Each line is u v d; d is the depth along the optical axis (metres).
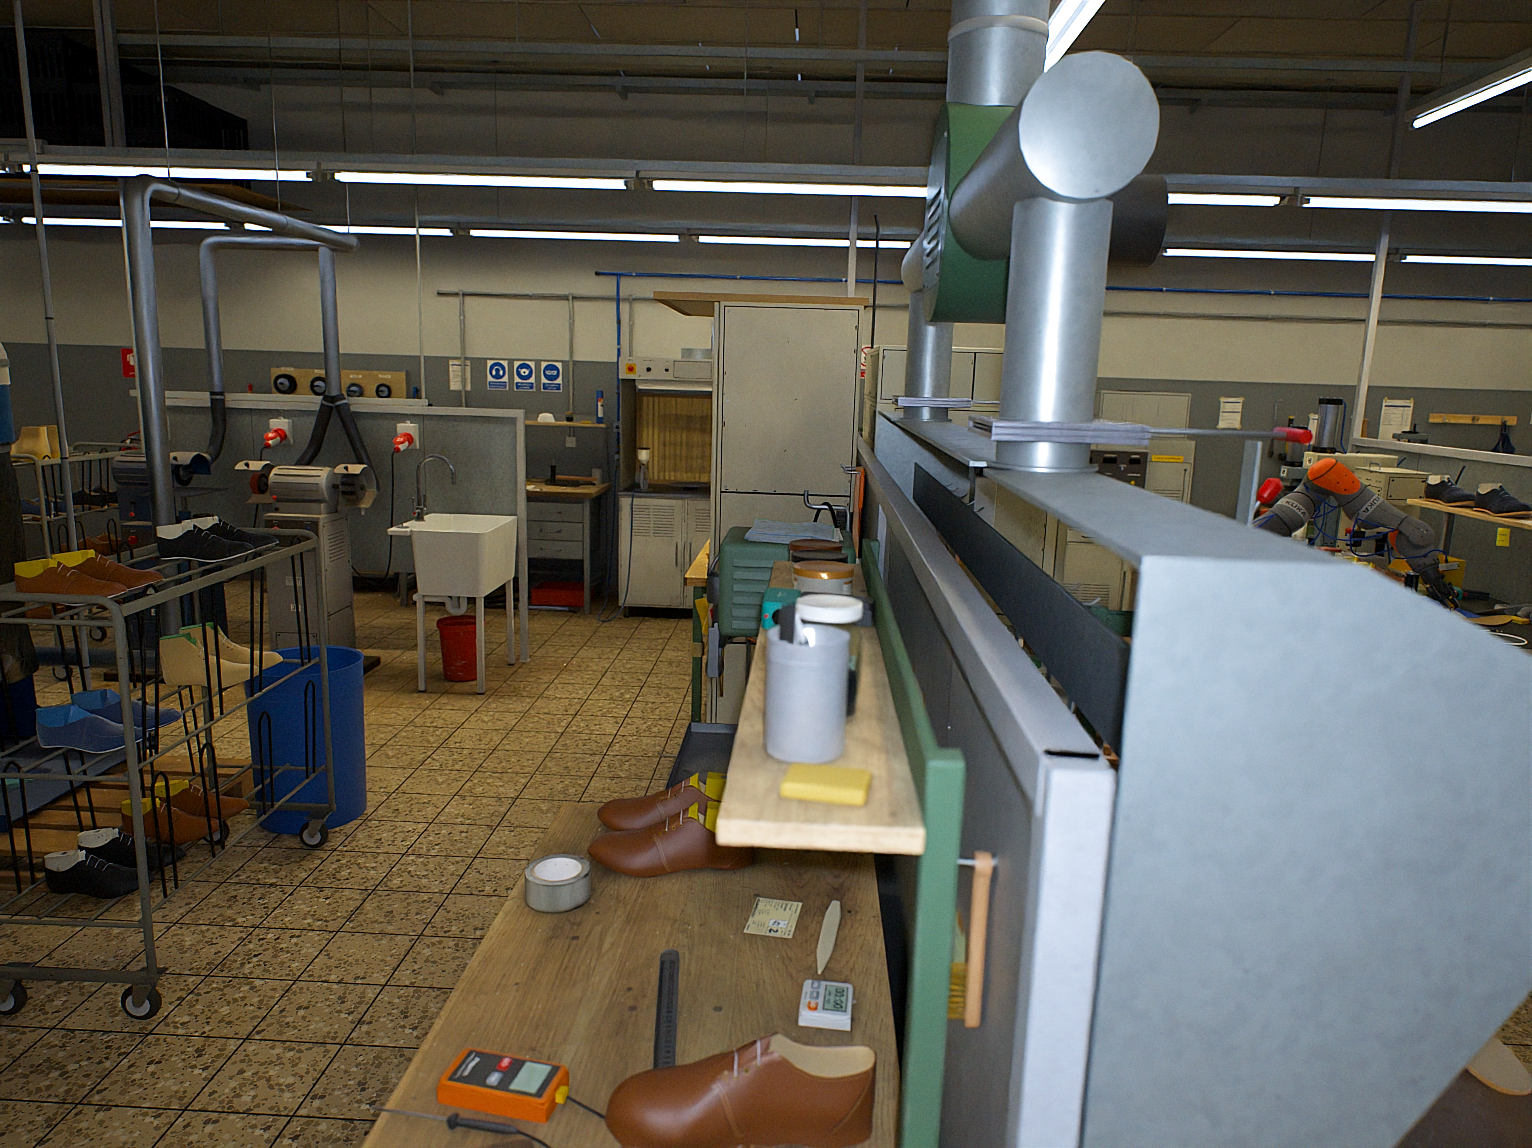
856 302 3.018
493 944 1.483
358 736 3.742
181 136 6.202
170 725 4.667
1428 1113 1.196
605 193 7.113
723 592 2.065
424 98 7.039
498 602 7.245
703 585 4.185
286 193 7.199
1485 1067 1.269
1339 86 6.567
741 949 1.490
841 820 0.781
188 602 5.292
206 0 5.640
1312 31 5.575
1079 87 1.144
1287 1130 0.727
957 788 0.778
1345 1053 0.714
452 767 4.285
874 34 5.857
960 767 0.774
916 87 6.714
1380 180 4.690
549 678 5.553
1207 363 7.173
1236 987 0.707
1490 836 0.678
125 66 6.591
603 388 7.376
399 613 6.885
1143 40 5.810
